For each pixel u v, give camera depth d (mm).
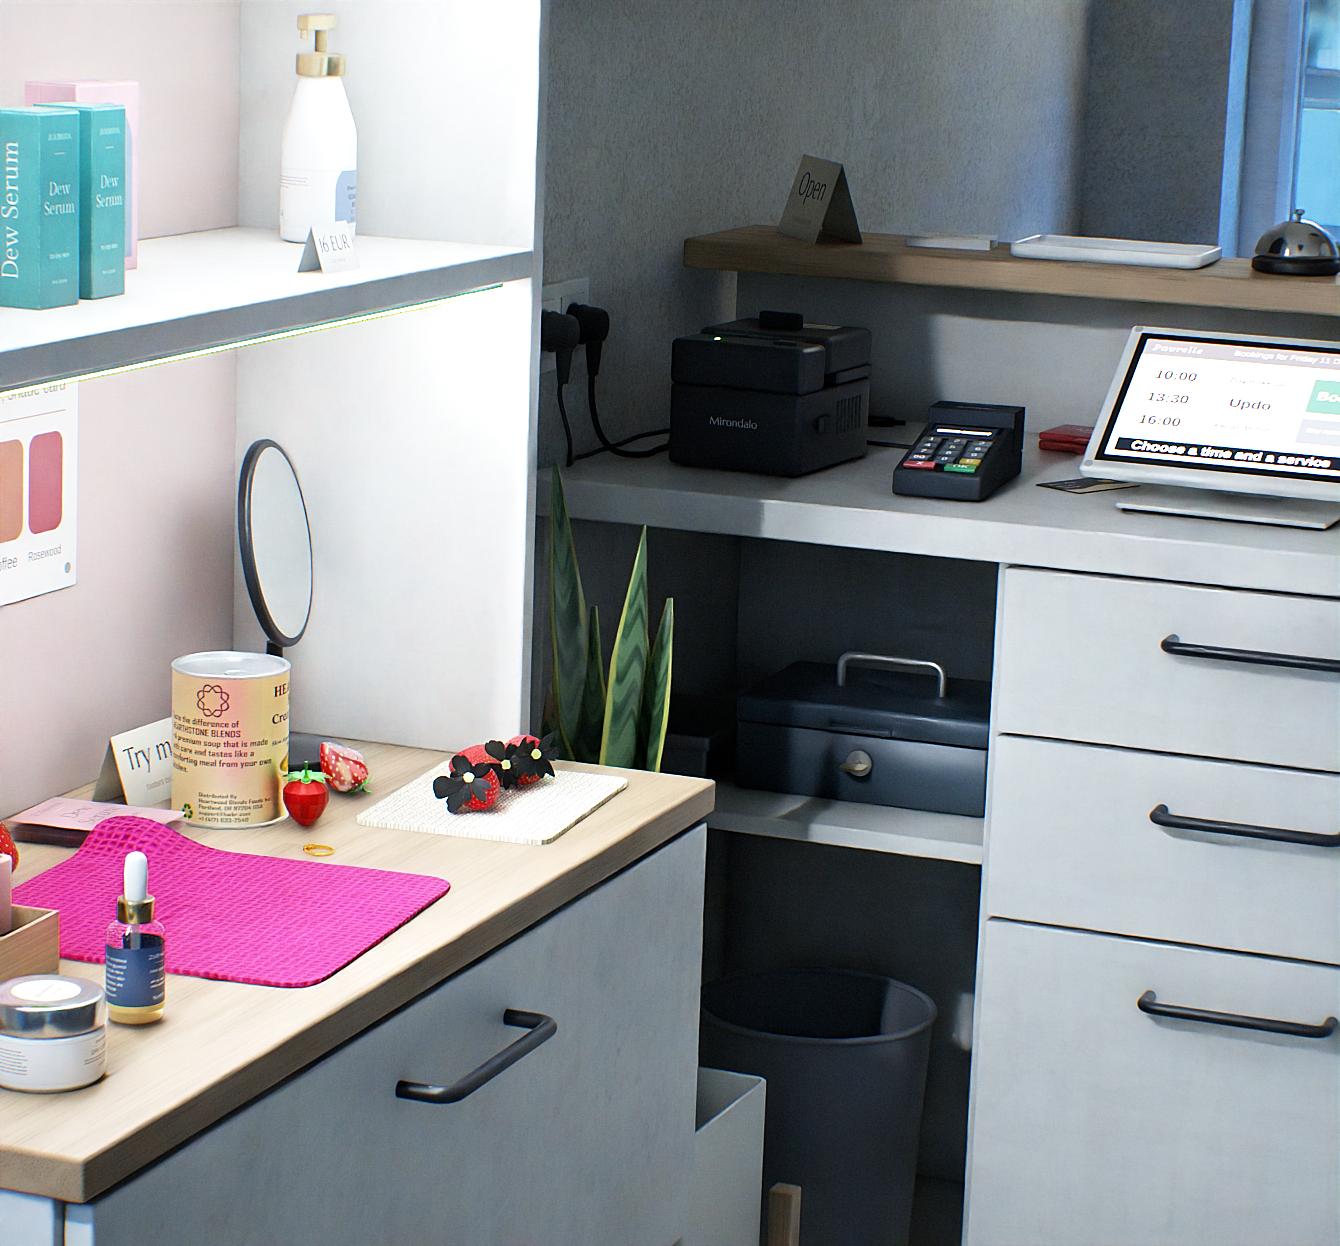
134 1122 1858
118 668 2572
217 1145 1941
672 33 3506
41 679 2473
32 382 1996
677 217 3572
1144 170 4999
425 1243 2221
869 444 3497
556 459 3345
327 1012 2054
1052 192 4887
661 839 2536
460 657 2665
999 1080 3169
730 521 3171
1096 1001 3123
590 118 3335
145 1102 1889
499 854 2403
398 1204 2176
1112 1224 3153
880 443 3491
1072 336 3593
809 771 3314
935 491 3181
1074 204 5002
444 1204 2242
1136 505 3150
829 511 3135
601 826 2485
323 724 2719
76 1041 1897
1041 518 3107
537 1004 2352
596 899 2432
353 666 2700
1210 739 3043
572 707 2888
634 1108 2545
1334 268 3405
